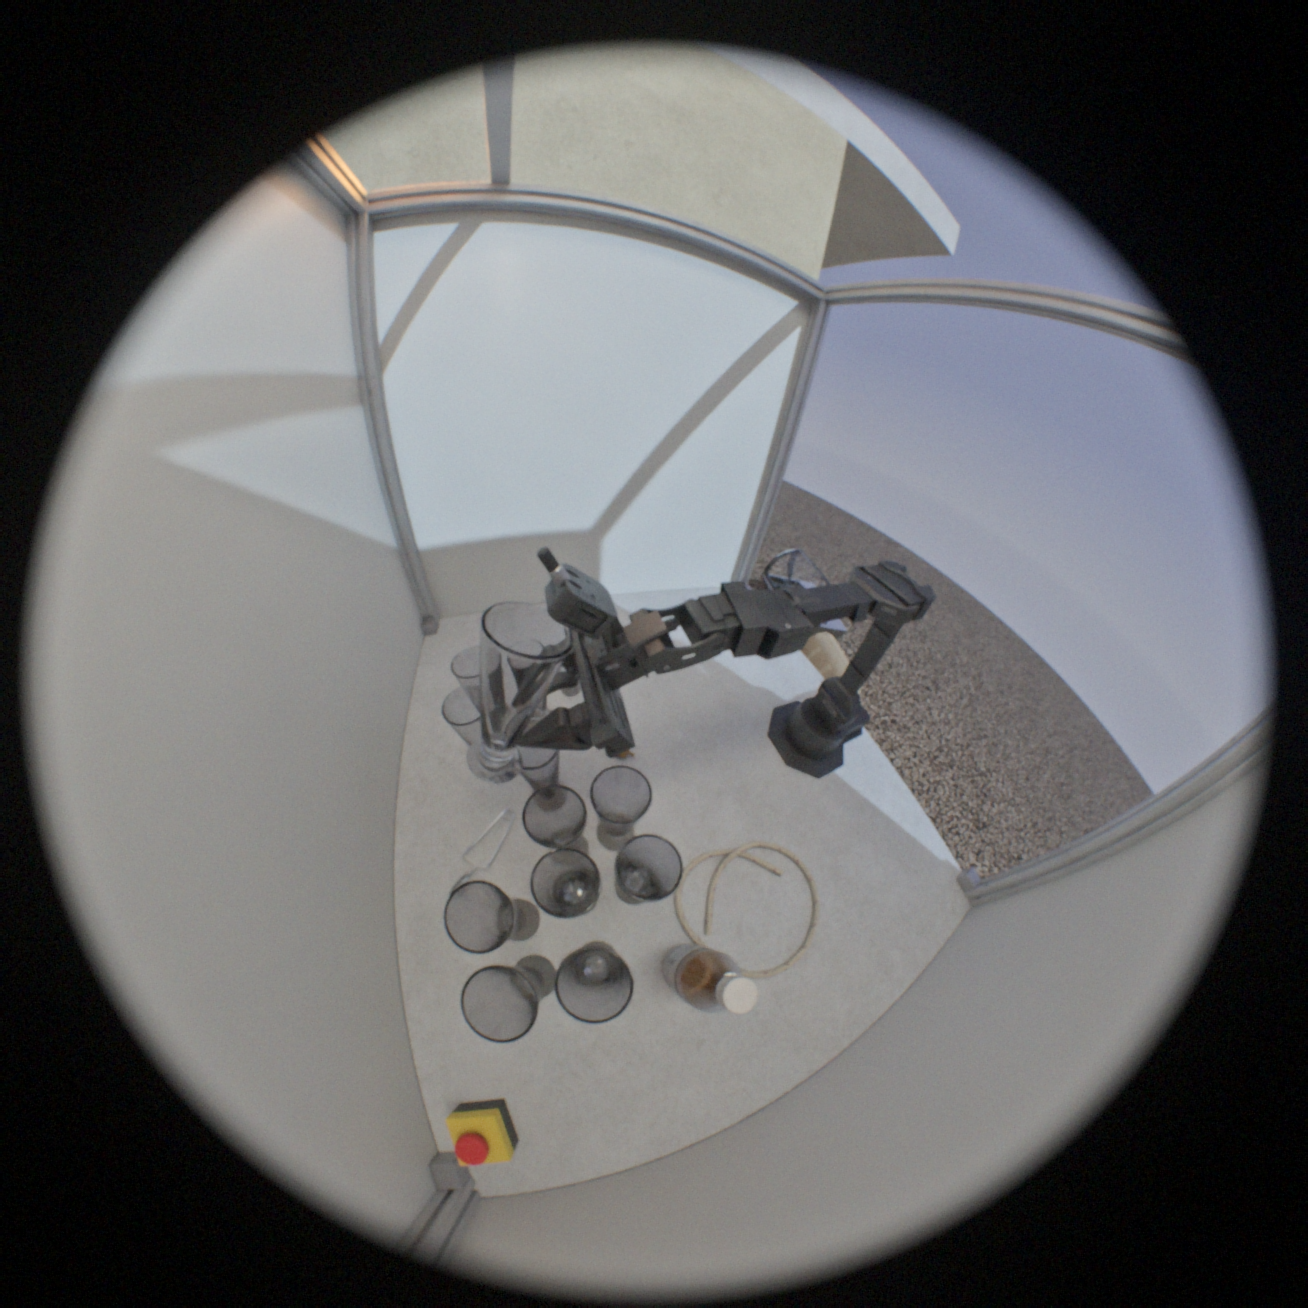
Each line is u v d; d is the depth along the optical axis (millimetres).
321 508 302
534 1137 150
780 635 262
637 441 668
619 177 211
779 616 273
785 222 315
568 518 761
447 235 207
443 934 329
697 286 409
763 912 417
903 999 282
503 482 632
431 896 363
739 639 273
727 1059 254
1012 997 135
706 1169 114
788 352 560
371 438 411
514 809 494
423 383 406
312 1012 114
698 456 742
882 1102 122
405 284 247
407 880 369
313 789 254
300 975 127
